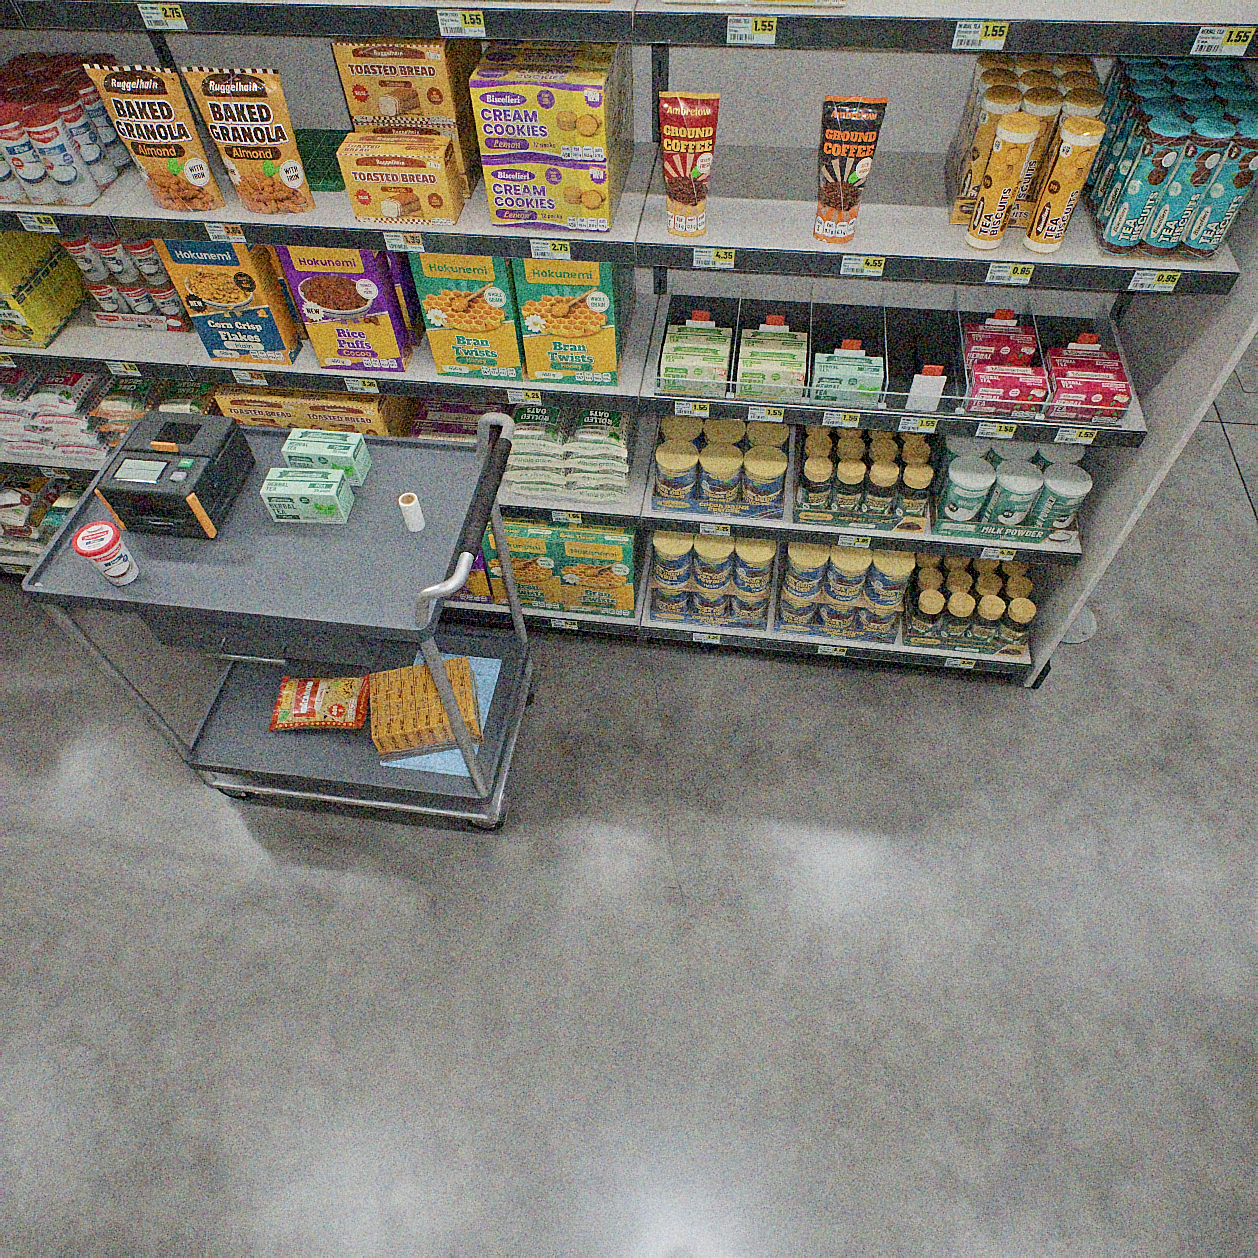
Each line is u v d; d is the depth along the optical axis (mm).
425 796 1956
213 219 1638
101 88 1515
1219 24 1208
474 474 1619
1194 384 1587
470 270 1664
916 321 1935
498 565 2250
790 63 1616
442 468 1657
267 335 1860
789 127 1706
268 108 1500
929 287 1930
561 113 1409
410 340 1928
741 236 1547
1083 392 1675
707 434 2040
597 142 1437
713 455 1998
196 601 1486
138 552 1555
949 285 1919
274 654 1554
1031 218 1465
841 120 1378
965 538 2012
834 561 2092
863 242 1524
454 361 1844
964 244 1511
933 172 1655
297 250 1681
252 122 1517
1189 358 1614
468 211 1625
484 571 2279
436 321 1769
